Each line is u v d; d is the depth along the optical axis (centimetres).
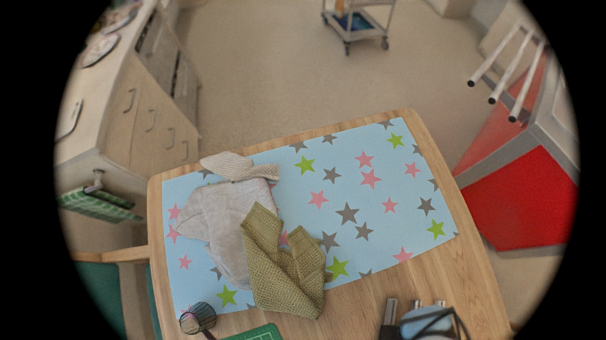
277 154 59.9
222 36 208.0
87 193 56.3
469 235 49.6
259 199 51.4
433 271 46.3
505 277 105.9
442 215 52.2
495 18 196.9
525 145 57.5
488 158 75.3
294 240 49.0
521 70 155.3
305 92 167.9
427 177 56.8
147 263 76.2
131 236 109.1
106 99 54.1
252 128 153.9
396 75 177.6
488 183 83.7
